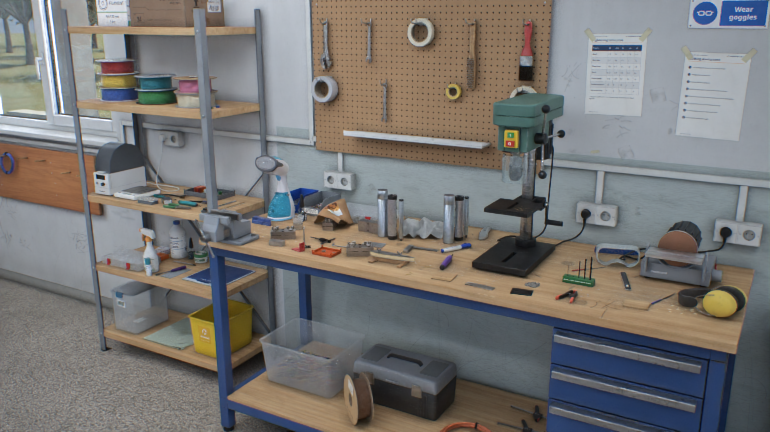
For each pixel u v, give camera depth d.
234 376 3.655
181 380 3.615
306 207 3.247
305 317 3.580
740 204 2.539
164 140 3.845
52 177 4.416
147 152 3.998
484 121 2.938
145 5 3.265
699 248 2.659
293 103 3.421
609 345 2.167
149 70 3.840
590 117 2.743
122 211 4.222
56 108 4.425
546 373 3.096
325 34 3.193
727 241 2.565
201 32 3.059
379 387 3.015
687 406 2.083
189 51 3.668
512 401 3.072
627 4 2.582
